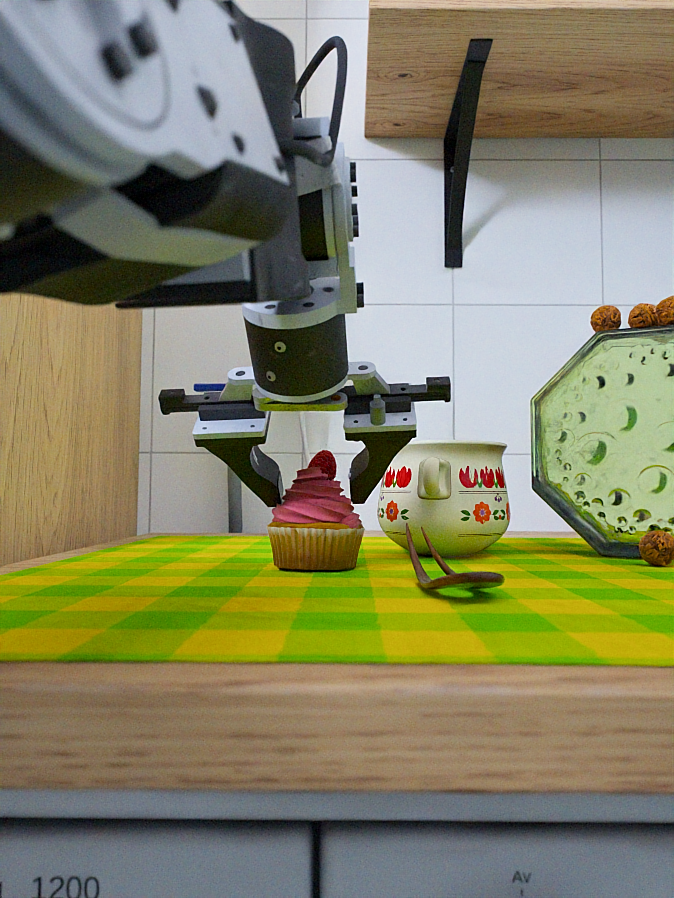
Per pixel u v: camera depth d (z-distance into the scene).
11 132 0.088
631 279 0.832
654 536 0.432
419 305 0.832
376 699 0.173
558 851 0.231
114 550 0.530
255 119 0.166
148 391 0.827
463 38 0.655
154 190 0.144
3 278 0.157
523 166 0.842
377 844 0.232
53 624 0.245
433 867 0.231
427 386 0.369
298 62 0.853
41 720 0.173
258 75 0.203
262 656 0.200
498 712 0.172
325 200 0.282
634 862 0.230
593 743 0.172
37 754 0.172
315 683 0.176
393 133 0.831
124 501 0.767
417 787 0.171
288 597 0.307
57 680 0.177
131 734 0.173
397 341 0.829
